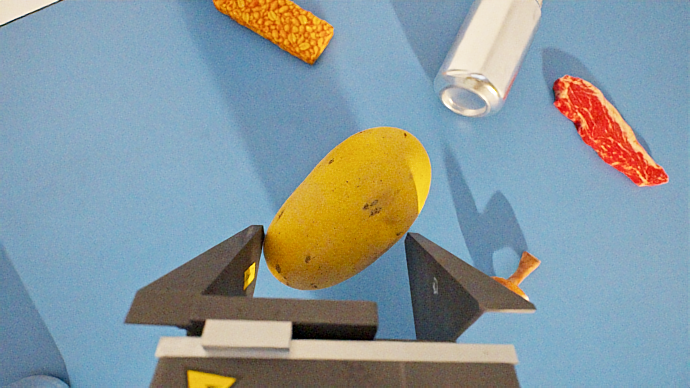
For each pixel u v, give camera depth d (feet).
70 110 1.079
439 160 1.094
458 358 0.313
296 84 1.115
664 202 1.099
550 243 1.069
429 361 0.307
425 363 0.306
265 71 1.118
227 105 1.098
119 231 1.032
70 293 1.003
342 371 0.295
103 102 1.086
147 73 1.104
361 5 1.162
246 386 0.281
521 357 1.018
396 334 1.016
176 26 1.130
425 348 0.316
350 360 0.301
